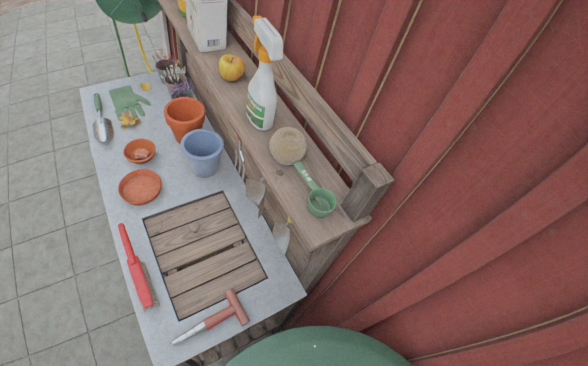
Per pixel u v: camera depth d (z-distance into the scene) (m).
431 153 0.461
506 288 0.436
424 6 0.408
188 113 1.223
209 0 0.729
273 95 0.630
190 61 1.379
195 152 1.157
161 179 1.114
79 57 2.748
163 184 1.103
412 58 0.457
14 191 1.846
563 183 0.309
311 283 0.921
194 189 1.115
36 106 2.304
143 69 2.789
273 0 0.734
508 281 0.430
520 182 0.374
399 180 0.539
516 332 0.434
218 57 0.835
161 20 1.774
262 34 0.546
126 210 1.017
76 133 2.221
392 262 0.669
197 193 1.108
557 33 0.280
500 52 0.325
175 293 0.902
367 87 0.532
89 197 1.940
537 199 0.341
